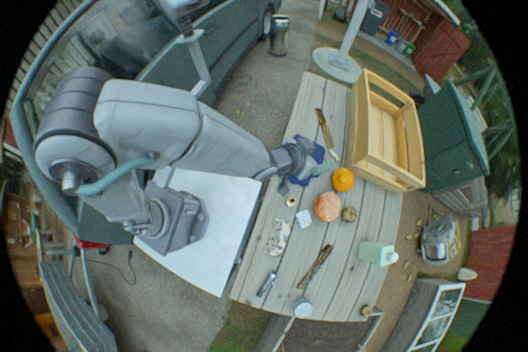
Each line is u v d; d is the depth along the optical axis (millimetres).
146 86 70
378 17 1508
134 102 62
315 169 331
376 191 490
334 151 520
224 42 954
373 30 1895
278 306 407
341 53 1492
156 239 388
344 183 434
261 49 1748
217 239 592
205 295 1072
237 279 435
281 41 1465
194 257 573
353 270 425
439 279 796
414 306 740
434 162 769
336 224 468
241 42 1192
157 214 359
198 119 94
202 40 729
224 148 135
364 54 1785
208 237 594
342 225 466
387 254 309
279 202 492
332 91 601
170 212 408
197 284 543
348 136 531
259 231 472
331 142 538
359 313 374
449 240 614
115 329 824
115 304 958
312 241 459
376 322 610
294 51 1732
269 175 249
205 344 918
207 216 590
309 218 473
